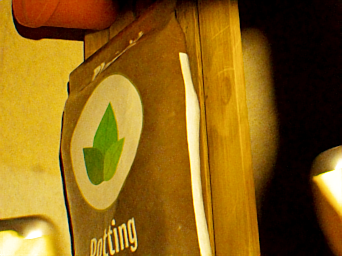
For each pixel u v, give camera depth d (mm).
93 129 1854
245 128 1703
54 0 1962
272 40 2038
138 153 1716
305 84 1932
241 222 1640
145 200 1678
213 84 1778
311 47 1940
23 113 2087
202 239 1633
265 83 2027
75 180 1887
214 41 1802
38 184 2047
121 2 2075
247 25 2113
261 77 2041
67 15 2011
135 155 1723
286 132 1946
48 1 1957
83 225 1850
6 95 2077
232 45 1759
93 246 1798
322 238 1810
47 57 2179
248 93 2063
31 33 2175
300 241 1853
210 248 1641
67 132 1941
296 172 1900
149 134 1716
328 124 1859
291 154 1922
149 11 1869
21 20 2047
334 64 1880
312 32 1947
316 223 1830
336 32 1894
